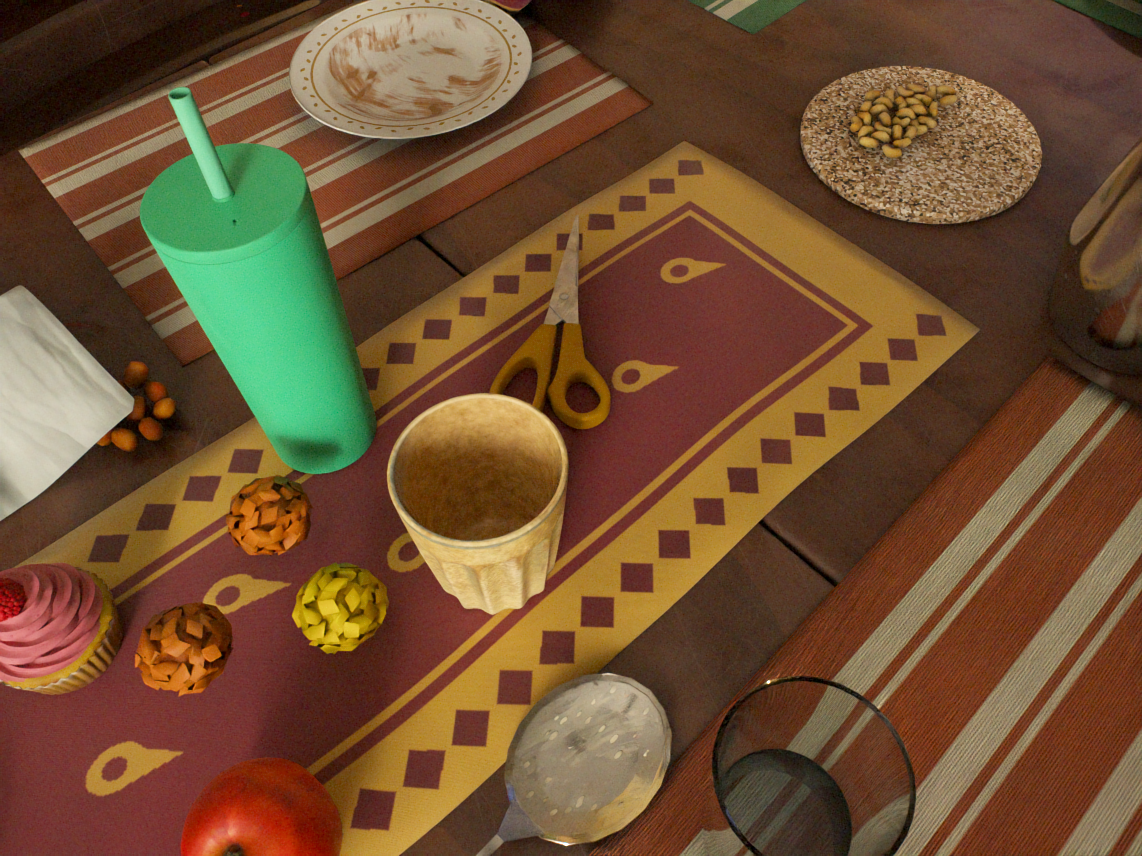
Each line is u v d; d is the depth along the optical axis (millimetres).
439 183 713
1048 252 659
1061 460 558
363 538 539
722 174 711
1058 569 518
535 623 507
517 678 489
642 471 561
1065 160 714
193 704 486
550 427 460
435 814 452
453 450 492
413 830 448
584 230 680
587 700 479
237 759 469
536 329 616
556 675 490
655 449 569
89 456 578
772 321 626
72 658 470
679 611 510
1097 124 737
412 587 521
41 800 460
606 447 571
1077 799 449
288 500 497
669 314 632
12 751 474
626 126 749
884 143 715
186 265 416
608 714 476
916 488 551
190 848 391
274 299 439
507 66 769
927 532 533
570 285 640
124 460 576
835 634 499
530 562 472
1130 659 487
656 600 513
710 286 646
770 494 549
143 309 645
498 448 497
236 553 536
